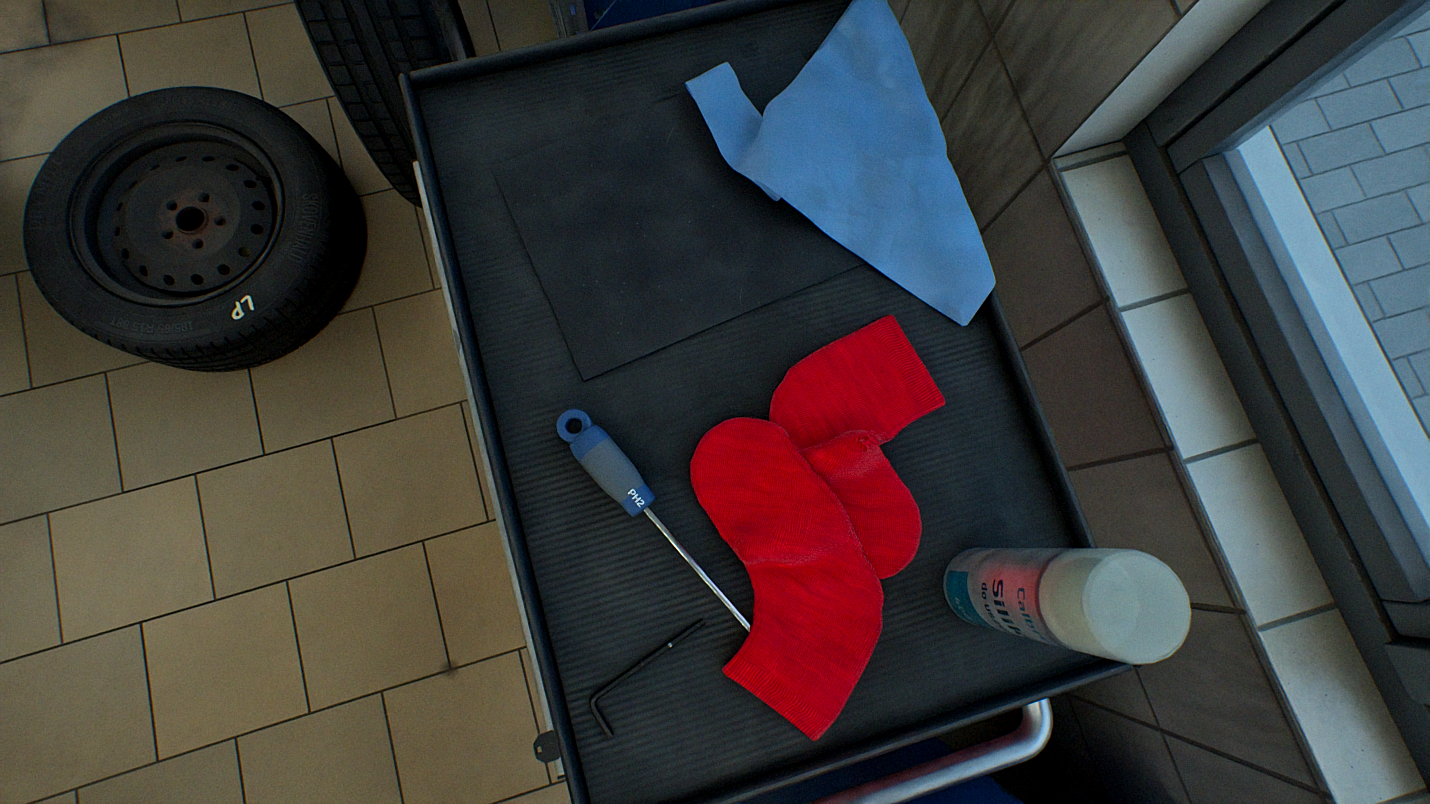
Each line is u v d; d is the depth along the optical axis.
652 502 0.575
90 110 1.649
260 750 1.391
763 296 0.612
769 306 0.614
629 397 0.592
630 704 0.543
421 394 1.548
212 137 1.474
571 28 1.003
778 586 0.551
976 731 1.455
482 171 0.628
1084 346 0.925
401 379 1.553
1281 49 0.686
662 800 0.530
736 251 0.619
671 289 0.610
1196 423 0.822
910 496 0.579
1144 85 0.768
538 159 0.629
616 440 0.584
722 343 0.605
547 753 0.555
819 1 0.679
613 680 0.542
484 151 0.632
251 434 1.514
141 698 1.401
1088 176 0.881
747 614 0.560
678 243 0.619
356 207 1.560
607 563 0.564
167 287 1.424
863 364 0.597
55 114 1.643
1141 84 0.763
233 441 1.510
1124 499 0.933
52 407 1.508
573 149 0.633
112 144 1.442
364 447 1.519
